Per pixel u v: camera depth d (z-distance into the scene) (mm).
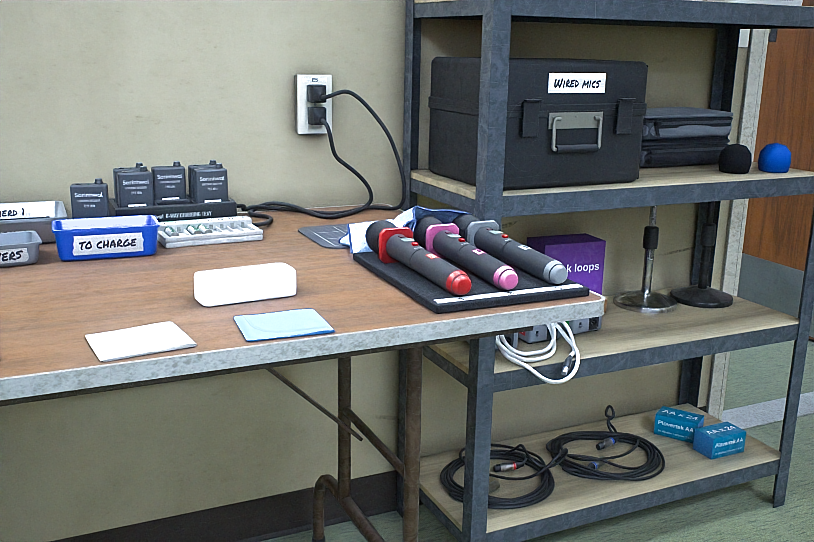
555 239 1983
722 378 2404
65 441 1669
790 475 2246
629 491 1887
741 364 3032
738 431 2070
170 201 1553
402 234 1283
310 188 1761
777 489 2073
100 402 1680
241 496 1861
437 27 1796
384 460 1998
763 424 2545
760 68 2191
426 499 1879
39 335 981
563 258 1949
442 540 1919
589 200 1628
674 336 1858
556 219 2045
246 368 1027
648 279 2062
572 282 1203
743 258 3555
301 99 1681
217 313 1073
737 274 2332
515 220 1995
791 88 3262
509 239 1280
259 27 1639
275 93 1683
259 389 1819
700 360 2310
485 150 1509
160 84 1587
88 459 1697
